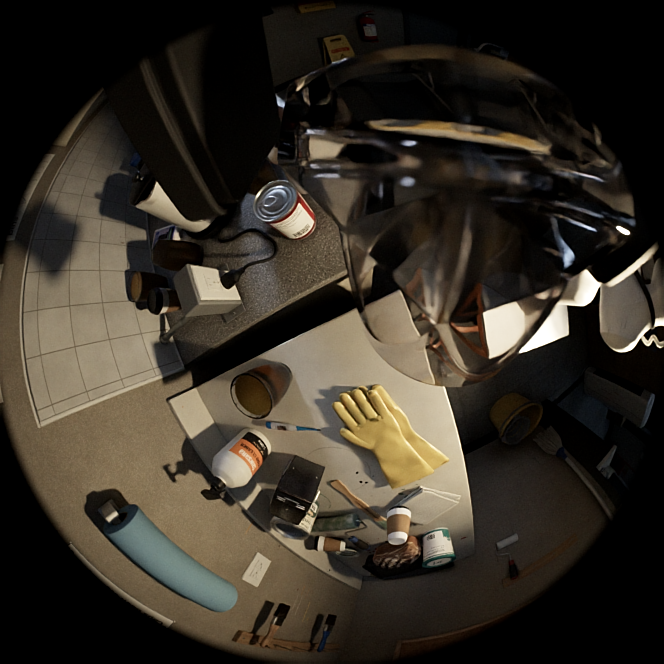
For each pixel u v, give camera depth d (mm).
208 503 340
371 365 380
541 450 689
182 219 313
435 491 381
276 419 443
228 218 390
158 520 198
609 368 539
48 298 125
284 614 150
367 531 457
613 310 95
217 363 631
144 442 288
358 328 375
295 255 379
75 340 196
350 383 393
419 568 427
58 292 154
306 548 463
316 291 434
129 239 388
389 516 369
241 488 442
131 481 205
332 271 370
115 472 182
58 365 140
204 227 374
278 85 954
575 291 200
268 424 437
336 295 650
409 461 377
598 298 478
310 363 404
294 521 307
